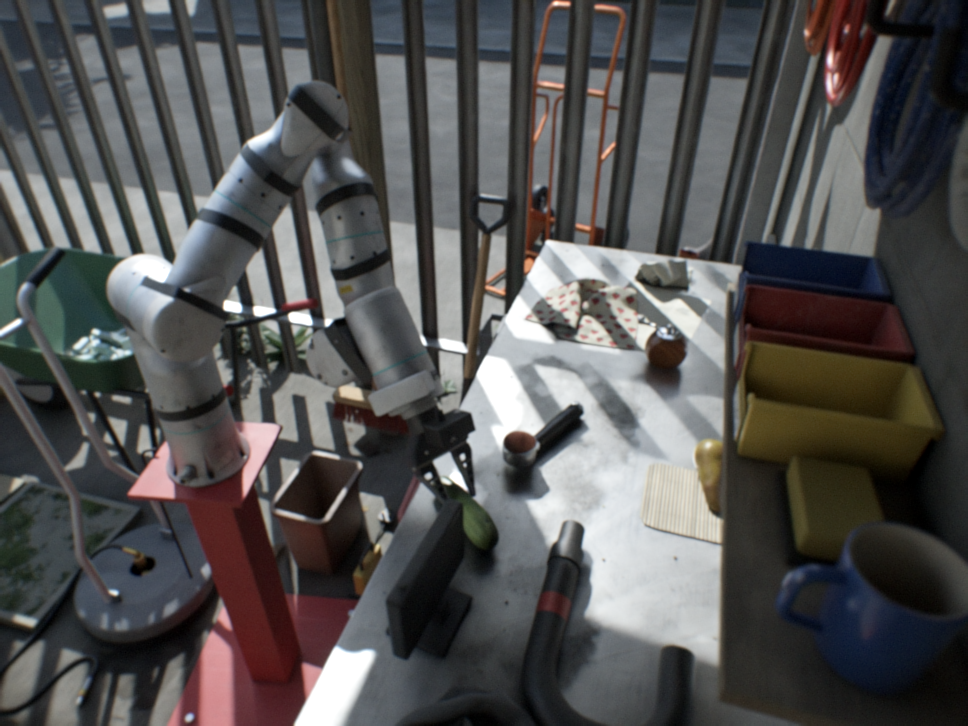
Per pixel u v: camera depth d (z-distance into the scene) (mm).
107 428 2238
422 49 1859
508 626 934
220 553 1436
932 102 533
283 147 1050
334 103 1051
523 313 1610
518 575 1003
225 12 1965
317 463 2063
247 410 2648
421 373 1014
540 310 1616
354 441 2500
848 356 679
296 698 1700
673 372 1415
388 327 1034
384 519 2161
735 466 657
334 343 1071
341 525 1975
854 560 453
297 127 1042
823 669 488
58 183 2533
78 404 1659
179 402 1177
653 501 1118
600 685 865
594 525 1080
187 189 2375
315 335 1089
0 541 2081
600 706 843
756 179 1735
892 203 629
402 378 1034
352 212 1136
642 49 1689
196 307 1041
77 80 2258
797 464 609
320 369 1095
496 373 1414
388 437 2518
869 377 683
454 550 927
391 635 830
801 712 464
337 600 1932
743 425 657
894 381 678
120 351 2343
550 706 799
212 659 1786
